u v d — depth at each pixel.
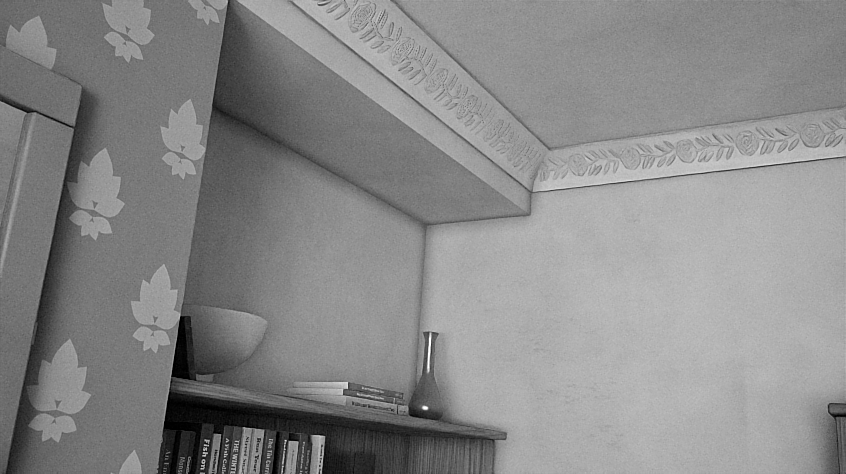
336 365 2.084
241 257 1.814
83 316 1.049
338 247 2.133
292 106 1.746
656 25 1.632
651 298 2.120
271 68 1.581
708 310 2.039
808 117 1.965
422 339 2.440
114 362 1.084
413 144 1.906
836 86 1.824
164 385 1.154
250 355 1.681
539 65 1.826
